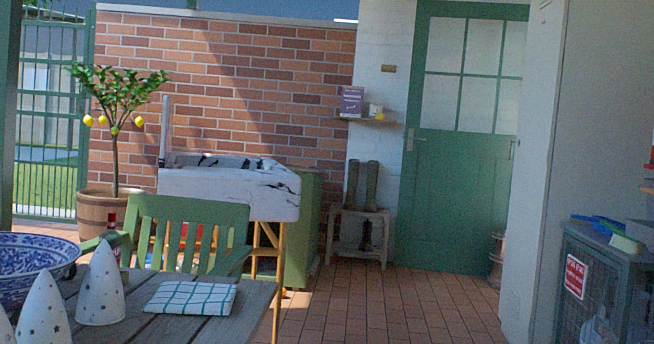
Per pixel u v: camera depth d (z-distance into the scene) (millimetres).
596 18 2468
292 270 3474
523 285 2708
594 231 2335
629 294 1873
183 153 2877
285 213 2262
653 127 2481
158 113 4486
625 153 2495
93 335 864
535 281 2554
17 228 4511
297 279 3476
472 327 3131
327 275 3901
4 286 795
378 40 4353
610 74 2478
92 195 4221
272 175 2245
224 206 1849
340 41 4370
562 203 2523
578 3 2468
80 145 4538
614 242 2034
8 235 1031
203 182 2170
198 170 2179
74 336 853
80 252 940
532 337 2578
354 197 4313
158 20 4442
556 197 2523
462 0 4300
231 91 4442
